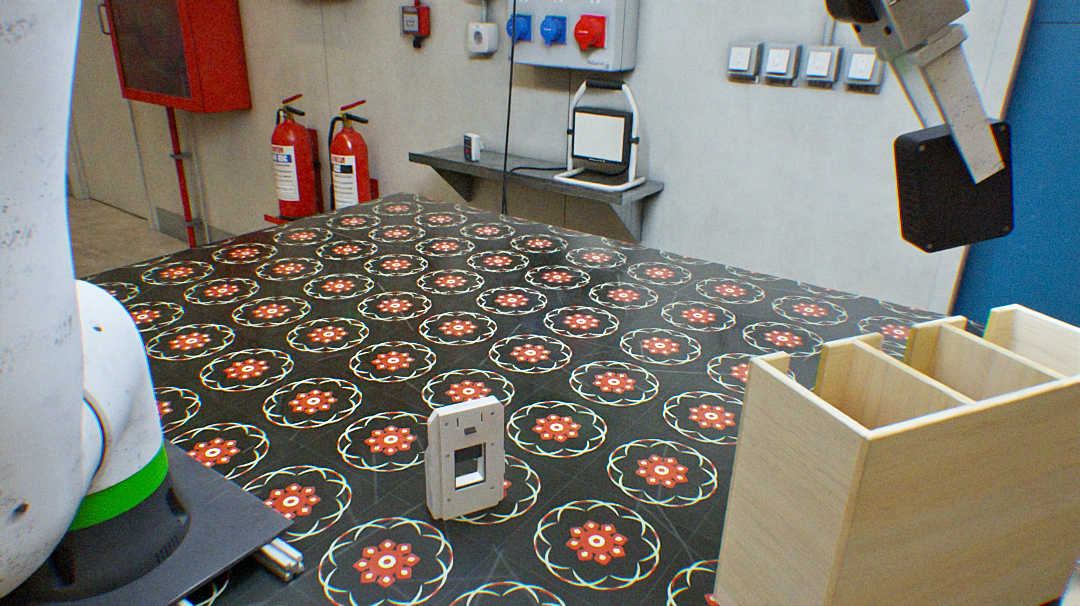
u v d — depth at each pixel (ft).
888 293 5.755
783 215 6.091
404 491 2.607
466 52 7.678
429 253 5.014
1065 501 1.981
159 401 3.147
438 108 8.168
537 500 2.574
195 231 12.545
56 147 1.247
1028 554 2.011
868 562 1.699
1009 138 1.726
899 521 1.686
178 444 2.852
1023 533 1.953
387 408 3.128
